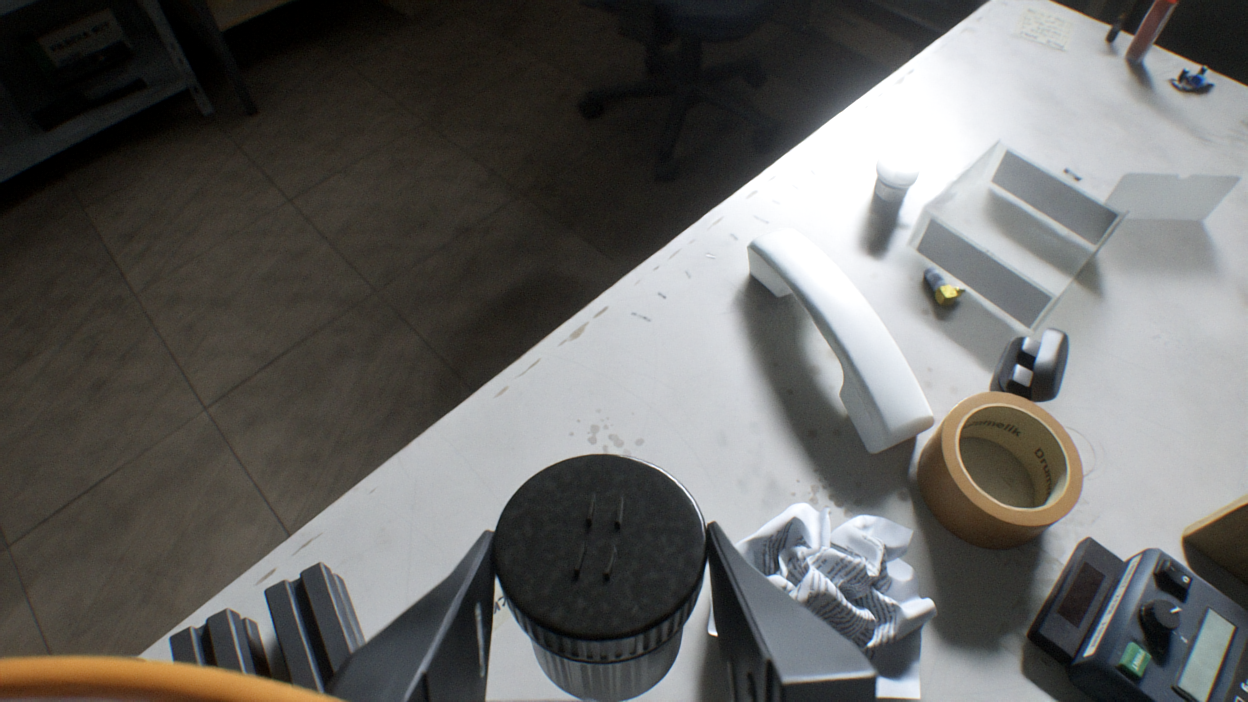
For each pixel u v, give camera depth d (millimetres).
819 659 137
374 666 138
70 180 1833
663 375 538
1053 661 403
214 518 1229
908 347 552
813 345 554
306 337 1485
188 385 1408
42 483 1265
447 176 1799
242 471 1289
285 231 1686
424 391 1402
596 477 219
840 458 493
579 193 1752
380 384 1412
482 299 1546
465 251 1635
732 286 591
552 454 498
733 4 1461
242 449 1318
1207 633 367
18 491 1253
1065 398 521
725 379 535
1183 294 586
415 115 1967
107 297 1561
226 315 1524
